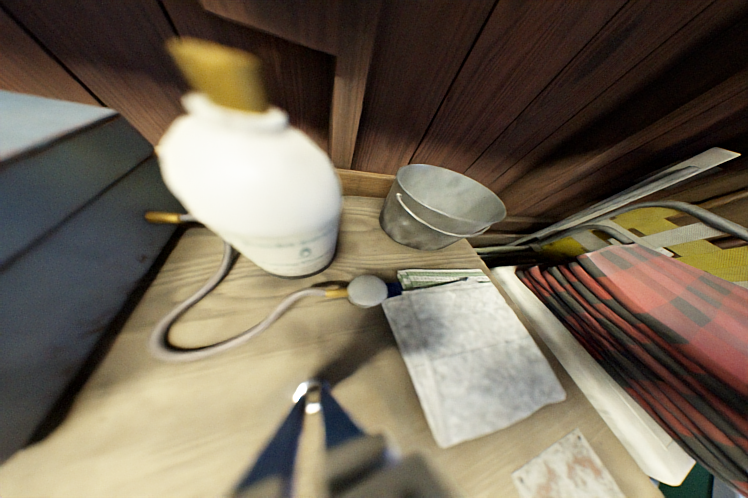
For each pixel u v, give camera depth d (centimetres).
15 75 18.5
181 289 16.5
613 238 48.7
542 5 19.5
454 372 14.0
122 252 13.7
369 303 15.5
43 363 9.7
